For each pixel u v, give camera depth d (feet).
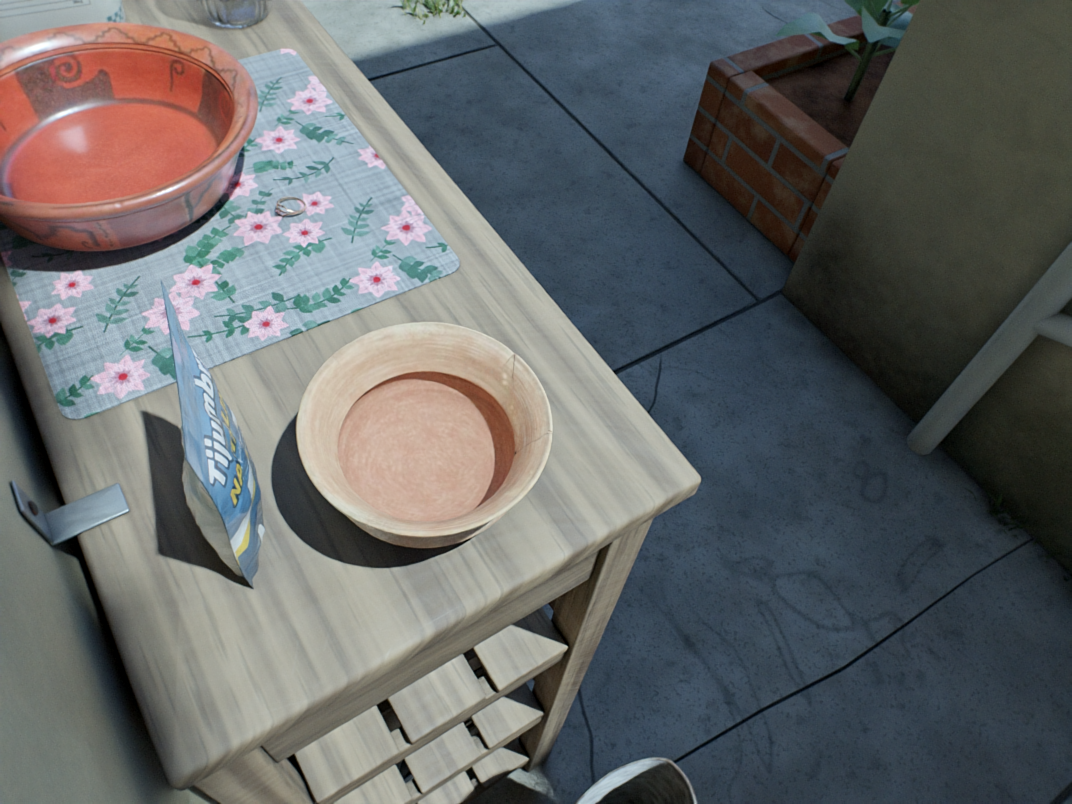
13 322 1.610
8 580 1.045
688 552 4.347
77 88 1.924
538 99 6.589
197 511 1.198
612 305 5.339
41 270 1.689
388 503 1.410
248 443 1.497
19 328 1.603
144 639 1.275
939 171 4.155
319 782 1.962
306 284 1.728
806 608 4.217
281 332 1.647
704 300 5.438
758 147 5.533
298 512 1.425
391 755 2.013
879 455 4.823
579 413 1.600
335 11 7.090
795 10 7.788
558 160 6.159
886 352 4.967
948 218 4.224
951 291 4.392
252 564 1.332
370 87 2.158
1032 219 3.841
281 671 1.265
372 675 1.298
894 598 4.292
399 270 1.775
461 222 1.886
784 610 4.201
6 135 1.829
